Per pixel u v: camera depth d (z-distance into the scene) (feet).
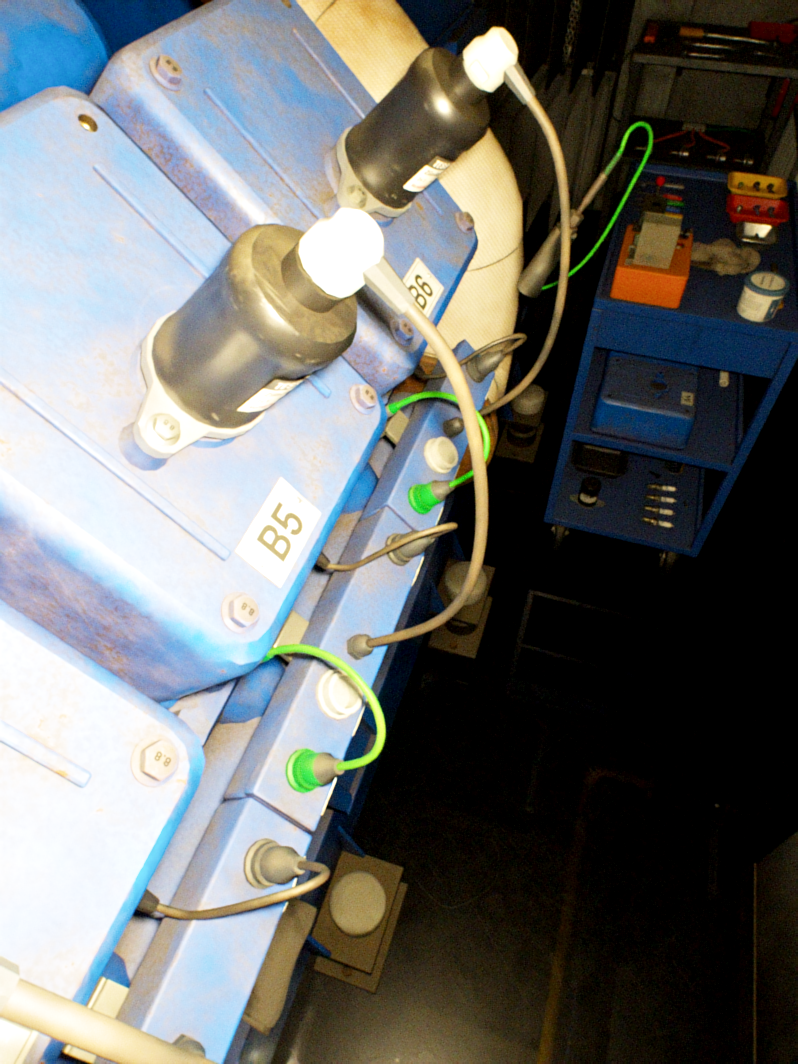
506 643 6.619
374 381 1.533
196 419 1.015
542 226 11.978
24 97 1.664
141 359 1.007
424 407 2.061
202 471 1.070
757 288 4.824
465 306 2.576
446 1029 4.680
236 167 1.318
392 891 4.727
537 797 5.681
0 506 0.884
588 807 5.630
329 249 0.812
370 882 4.574
